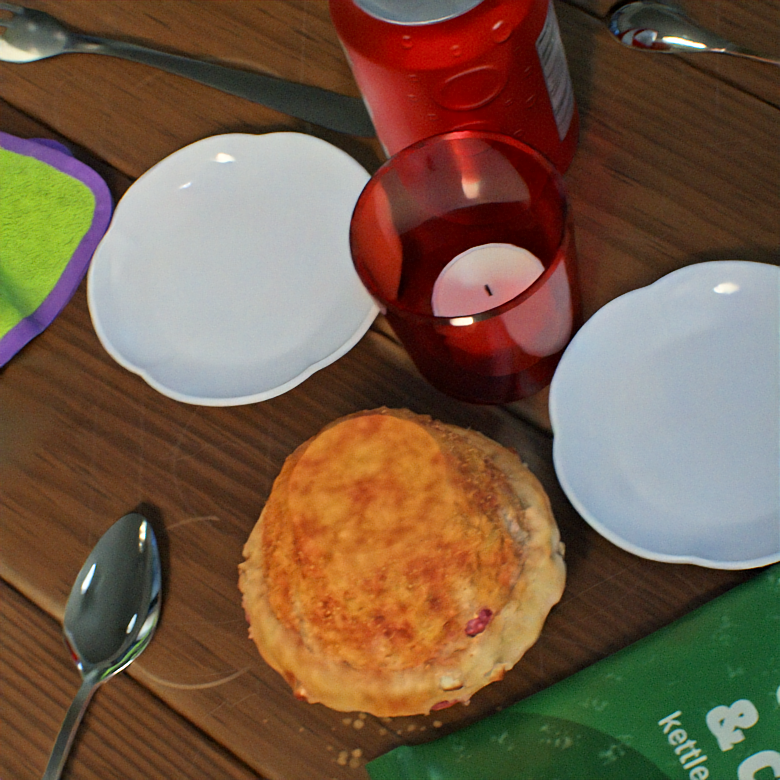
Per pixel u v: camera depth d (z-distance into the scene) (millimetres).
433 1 602
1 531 677
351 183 692
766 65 695
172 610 651
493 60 608
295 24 744
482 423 658
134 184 706
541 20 618
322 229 694
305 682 589
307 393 676
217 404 661
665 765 574
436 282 657
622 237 677
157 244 705
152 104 742
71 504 676
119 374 694
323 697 590
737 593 600
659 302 649
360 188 690
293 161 704
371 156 712
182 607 651
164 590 655
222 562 655
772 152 679
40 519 676
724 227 670
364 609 565
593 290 670
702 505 620
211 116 734
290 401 676
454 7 600
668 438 633
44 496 680
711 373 640
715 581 618
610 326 648
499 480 590
